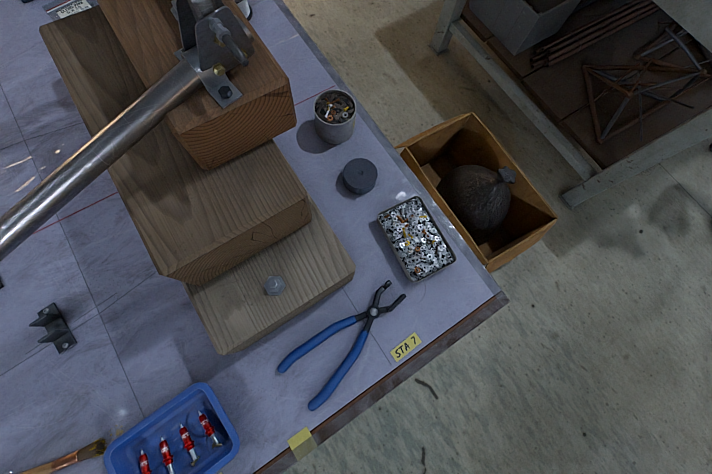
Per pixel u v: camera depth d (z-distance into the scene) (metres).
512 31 1.469
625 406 1.300
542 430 1.257
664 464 1.246
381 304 0.531
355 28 1.798
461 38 1.595
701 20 0.859
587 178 1.405
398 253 0.540
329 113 0.567
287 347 0.503
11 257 0.519
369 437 1.215
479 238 1.291
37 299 0.503
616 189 1.592
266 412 0.475
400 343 0.515
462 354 1.322
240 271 0.437
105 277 0.518
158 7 0.335
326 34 1.773
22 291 0.505
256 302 0.426
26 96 0.606
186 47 0.293
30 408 0.460
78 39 0.415
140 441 0.453
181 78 0.289
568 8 1.426
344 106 0.574
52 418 0.458
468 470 1.202
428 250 0.542
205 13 0.250
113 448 0.427
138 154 0.373
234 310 0.422
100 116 0.385
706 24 0.855
